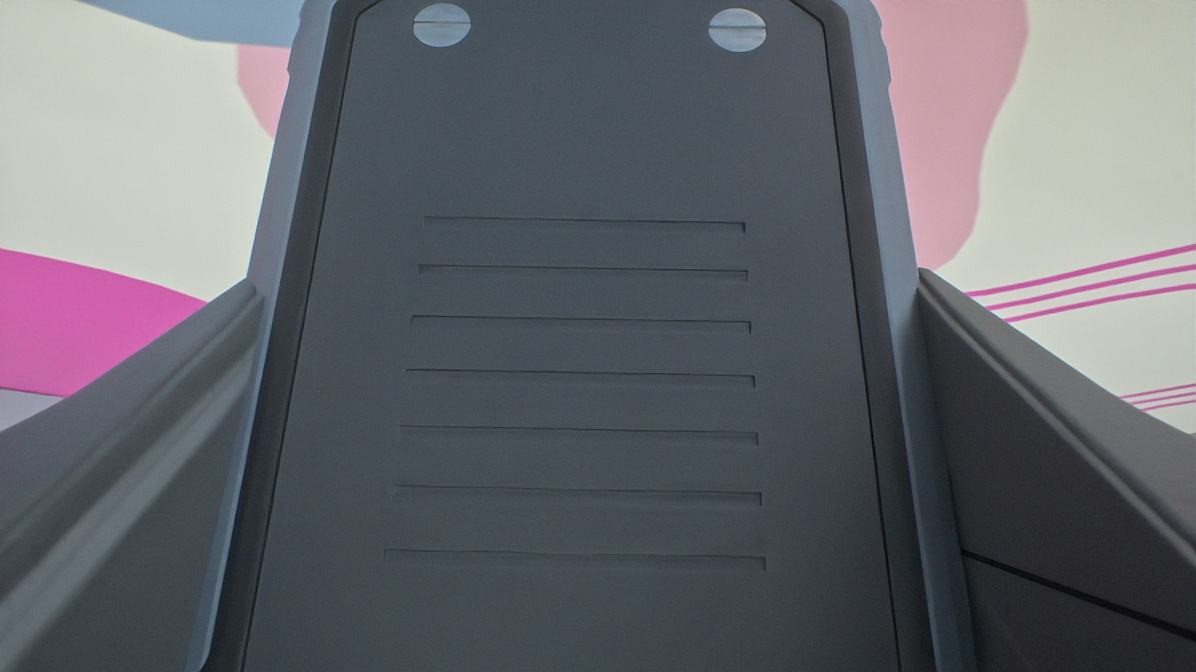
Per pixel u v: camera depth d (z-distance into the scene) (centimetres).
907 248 8.6
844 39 9.6
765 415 7.8
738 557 7.3
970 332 7.5
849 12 9.7
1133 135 32.7
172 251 41.8
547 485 7.5
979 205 37.4
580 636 7.0
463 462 7.6
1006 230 39.3
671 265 8.4
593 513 7.4
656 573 7.2
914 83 30.1
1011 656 6.8
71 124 32.6
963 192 36.4
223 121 32.4
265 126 32.6
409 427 7.8
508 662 6.9
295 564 7.2
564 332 8.1
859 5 9.9
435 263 8.4
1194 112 31.4
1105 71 29.4
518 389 7.9
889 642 7.0
